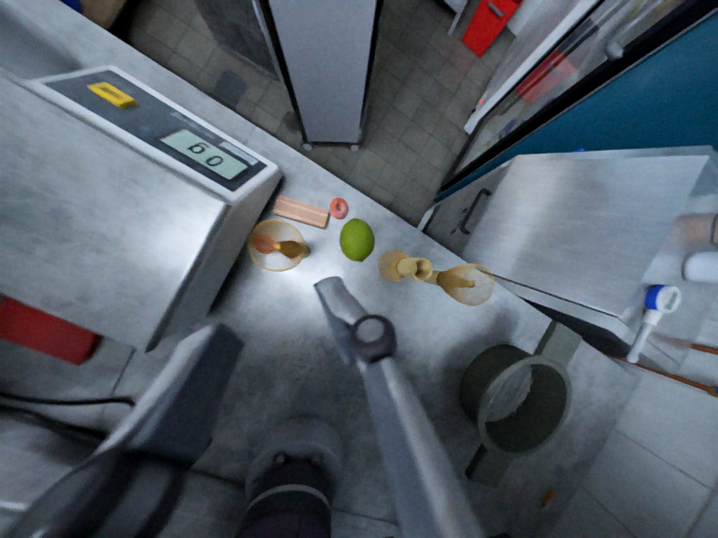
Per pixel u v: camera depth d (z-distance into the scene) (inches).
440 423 13.02
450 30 43.25
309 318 10.74
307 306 10.66
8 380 8.54
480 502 14.50
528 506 15.50
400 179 45.85
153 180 5.98
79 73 6.46
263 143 9.44
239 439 10.76
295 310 10.57
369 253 9.02
